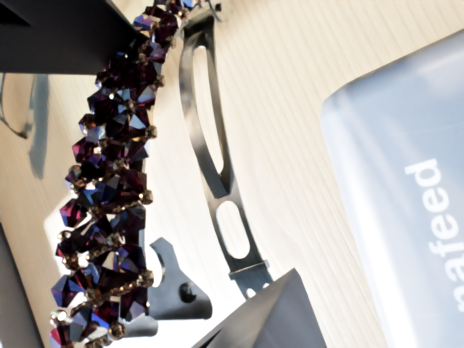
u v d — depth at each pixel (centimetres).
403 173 12.0
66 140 31.4
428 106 11.5
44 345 36.4
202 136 10.8
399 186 12.1
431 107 11.4
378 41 18.1
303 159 20.7
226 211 23.8
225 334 6.5
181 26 10.9
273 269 22.4
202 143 10.8
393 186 12.2
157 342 28.4
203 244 25.0
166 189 26.2
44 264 35.1
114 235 7.2
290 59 20.4
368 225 12.8
